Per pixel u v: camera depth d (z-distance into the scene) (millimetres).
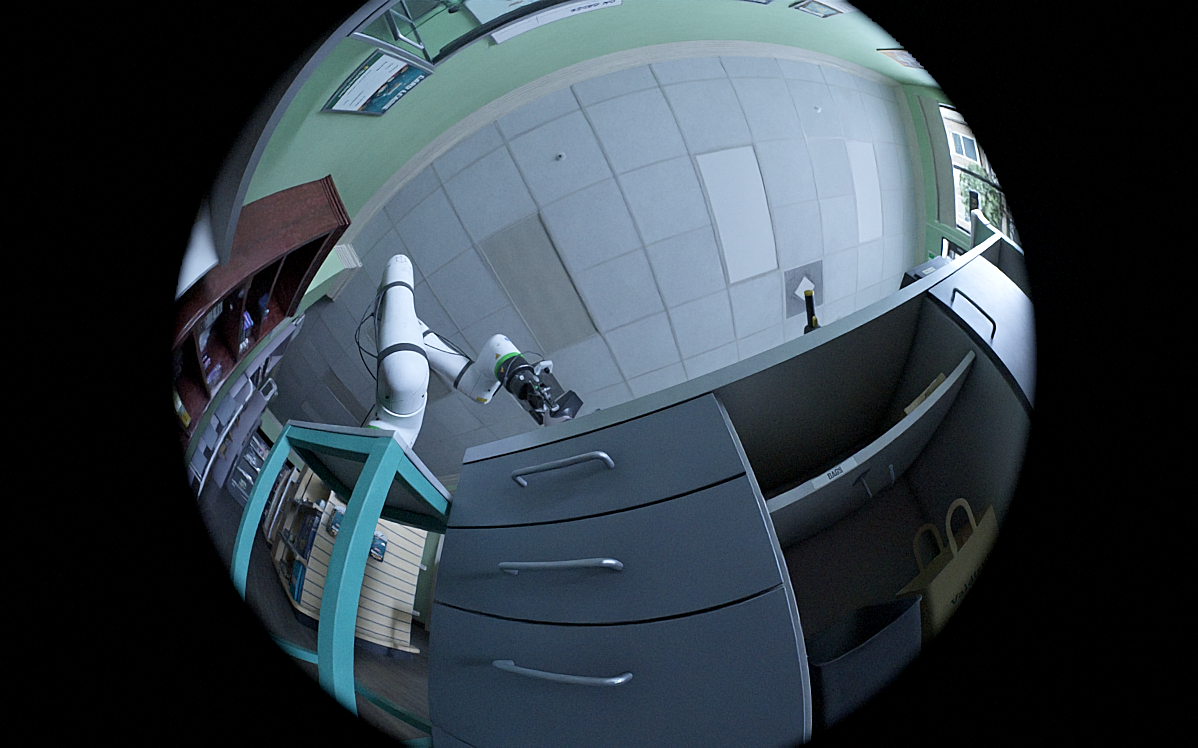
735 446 323
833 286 2264
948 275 257
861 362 402
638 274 2214
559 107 1376
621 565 257
